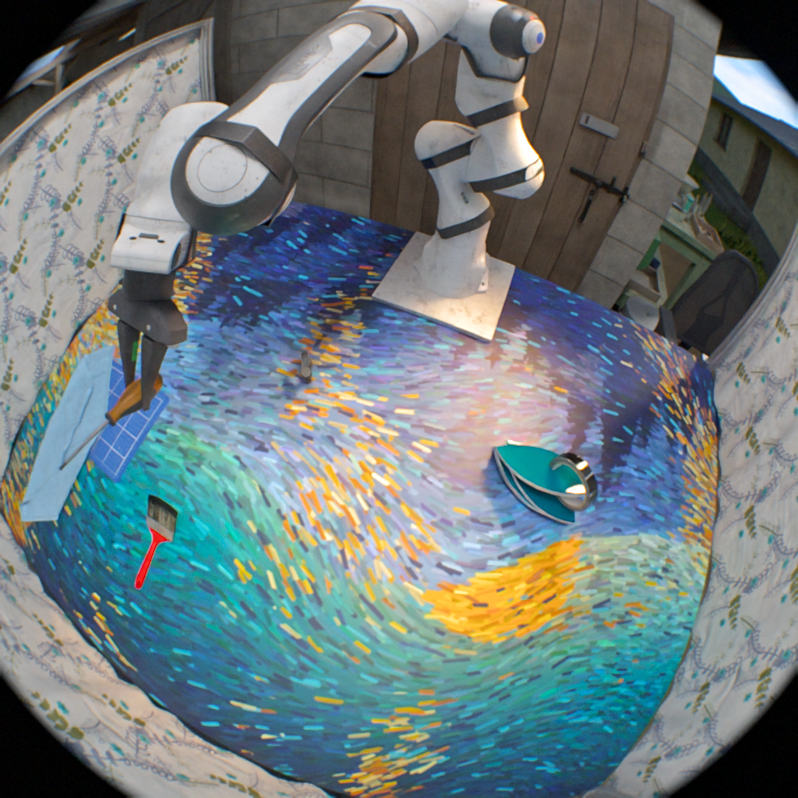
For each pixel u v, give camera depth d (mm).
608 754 333
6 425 542
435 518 632
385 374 773
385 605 549
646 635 508
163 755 191
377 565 584
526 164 560
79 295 737
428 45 280
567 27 641
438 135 593
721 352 798
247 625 505
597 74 765
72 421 633
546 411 758
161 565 533
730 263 1072
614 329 904
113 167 646
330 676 476
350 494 643
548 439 725
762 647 190
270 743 380
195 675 433
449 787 340
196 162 209
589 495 538
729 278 1124
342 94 1253
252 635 497
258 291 867
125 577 503
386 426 715
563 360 831
